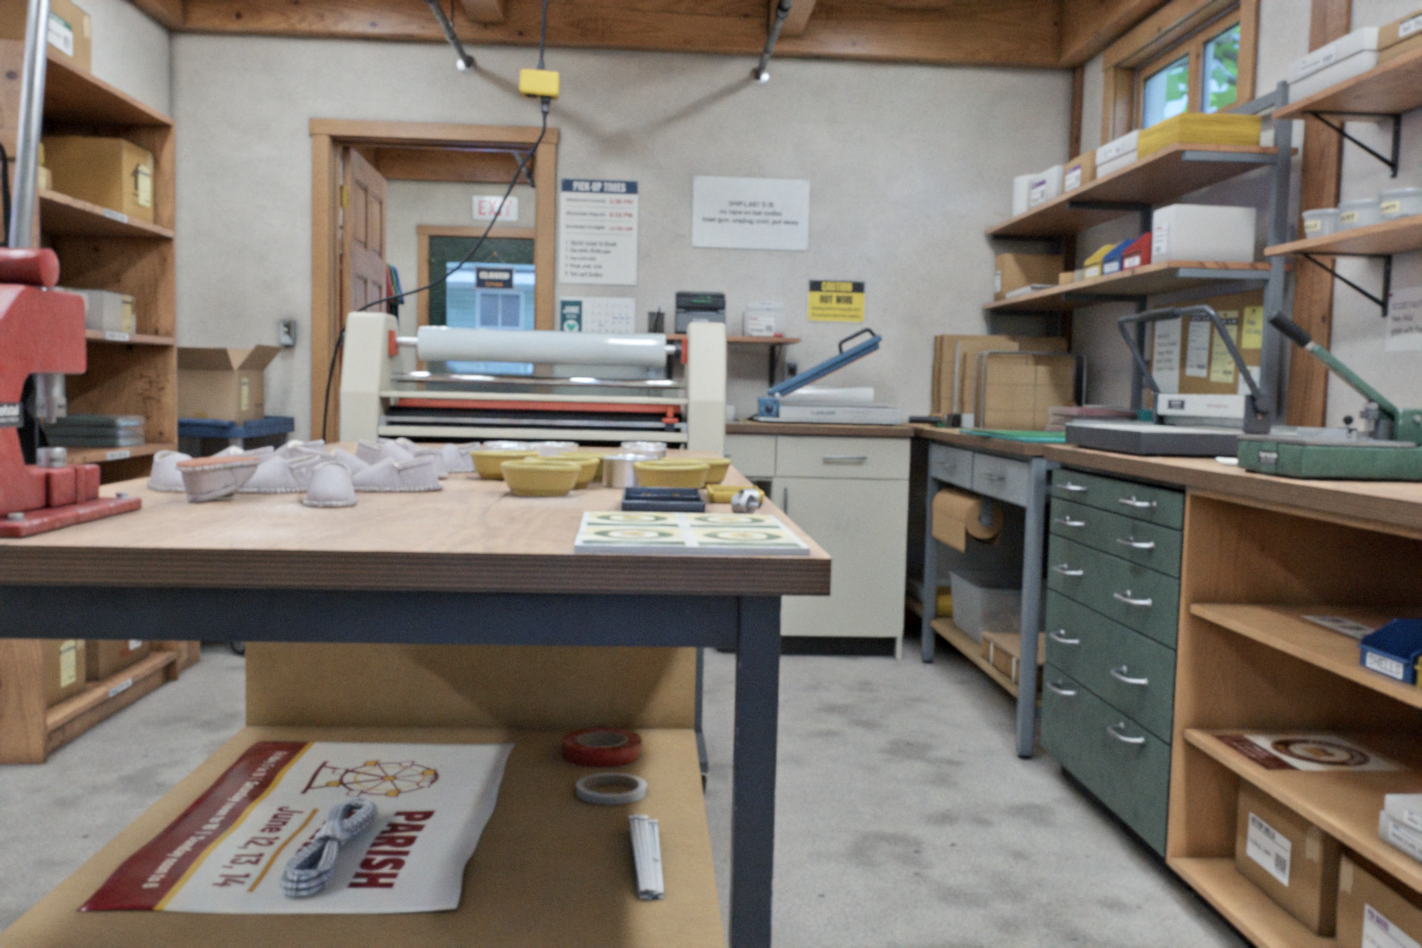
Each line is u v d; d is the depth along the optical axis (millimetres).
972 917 2324
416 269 8308
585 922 1258
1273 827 2235
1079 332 4954
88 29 3377
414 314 8329
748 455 4443
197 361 4373
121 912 1253
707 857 1440
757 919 1139
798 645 4579
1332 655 1930
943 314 5094
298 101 4868
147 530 1144
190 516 1266
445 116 4908
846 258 5051
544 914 1274
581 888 1342
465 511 1383
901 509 4494
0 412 1097
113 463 3895
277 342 4933
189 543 1064
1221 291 3737
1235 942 2246
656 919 1269
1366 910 1932
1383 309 2907
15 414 1123
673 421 2966
